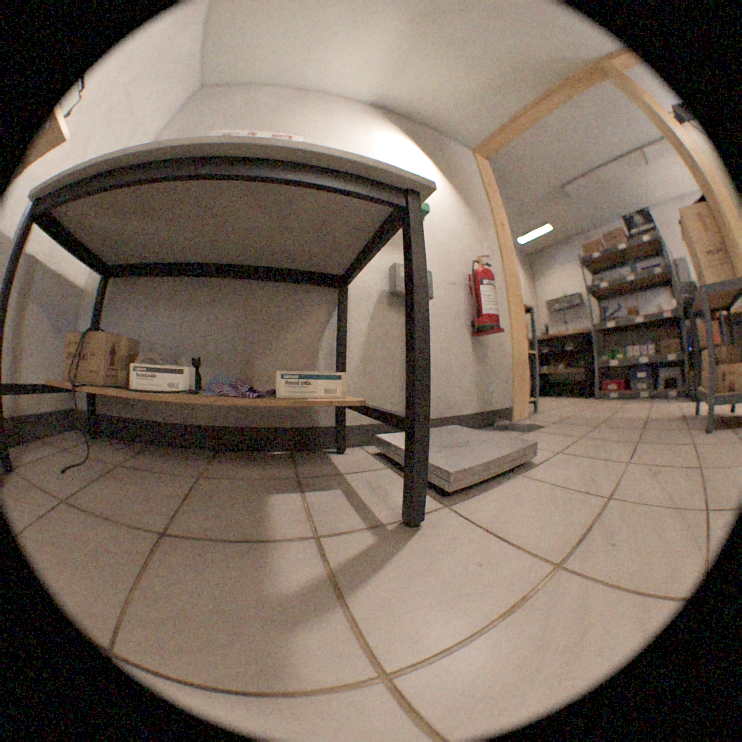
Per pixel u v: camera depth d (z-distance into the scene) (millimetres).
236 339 852
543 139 1244
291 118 994
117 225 385
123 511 244
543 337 2817
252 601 178
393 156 1251
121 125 311
